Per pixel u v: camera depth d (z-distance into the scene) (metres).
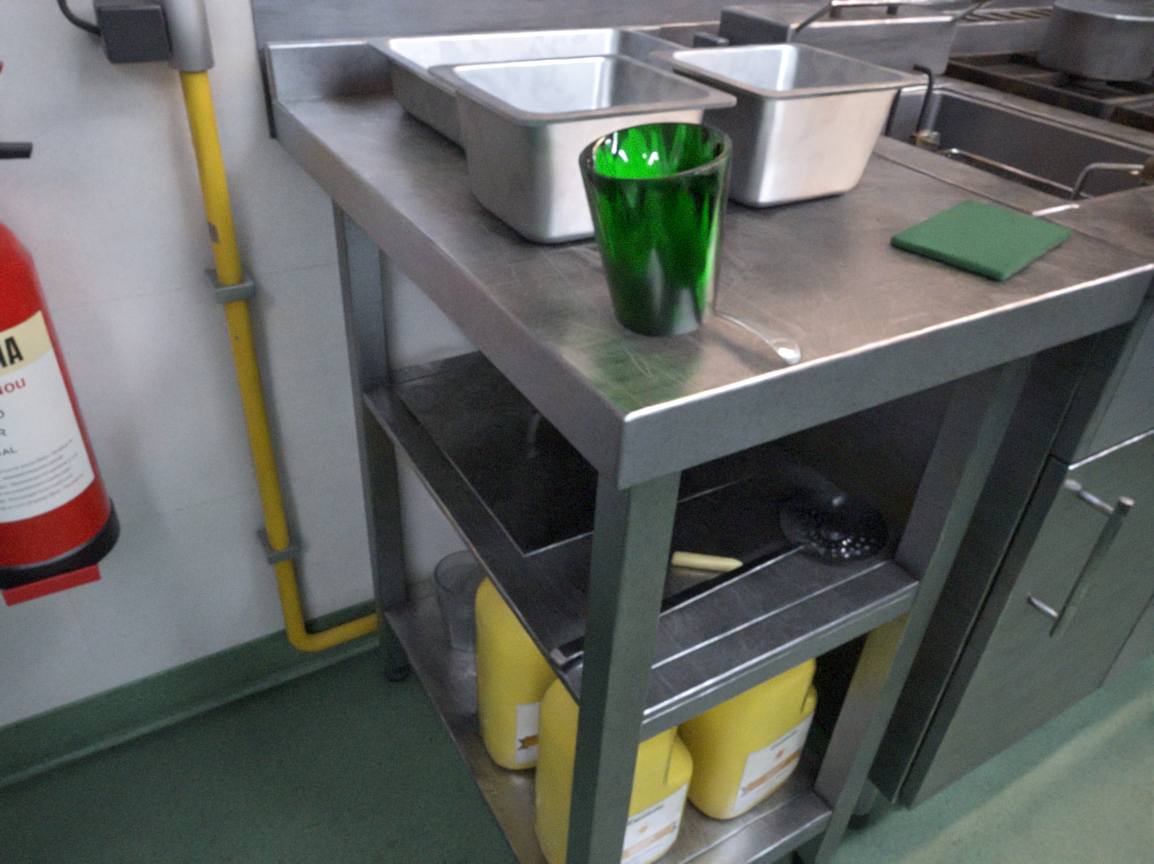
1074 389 0.758
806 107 0.665
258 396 1.067
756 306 0.565
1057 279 0.630
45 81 0.841
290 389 1.149
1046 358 0.773
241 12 0.897
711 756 1.000
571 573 0.838
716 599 0.819
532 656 0.977
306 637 1.320
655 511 0.569
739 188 0.707
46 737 1.230
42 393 0.841
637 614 0.621
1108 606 1.072
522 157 0.581
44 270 0.926
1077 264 0.657
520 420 1.039
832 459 1.043
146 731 1.306
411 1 0.975
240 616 1.301
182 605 1.237
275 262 1.051
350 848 1.175
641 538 0.577
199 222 0.982
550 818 0.945
